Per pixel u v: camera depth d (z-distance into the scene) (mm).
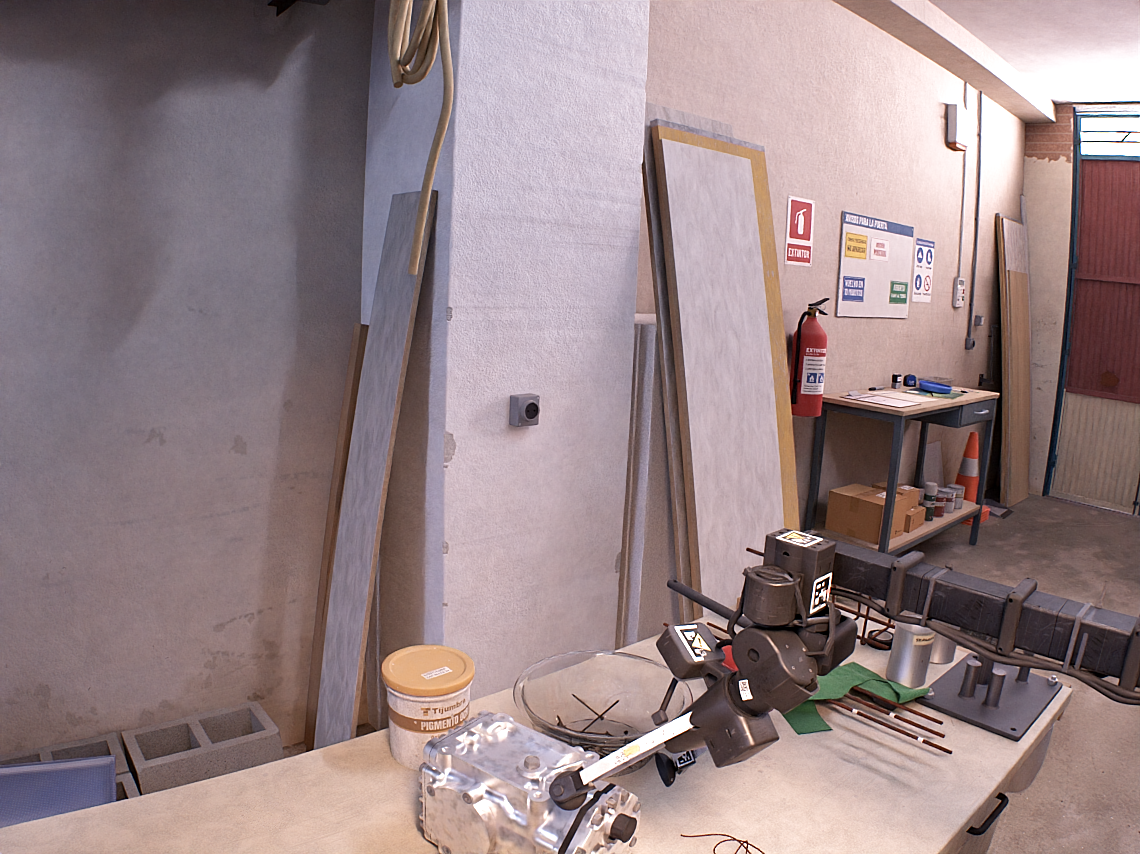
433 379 1814
